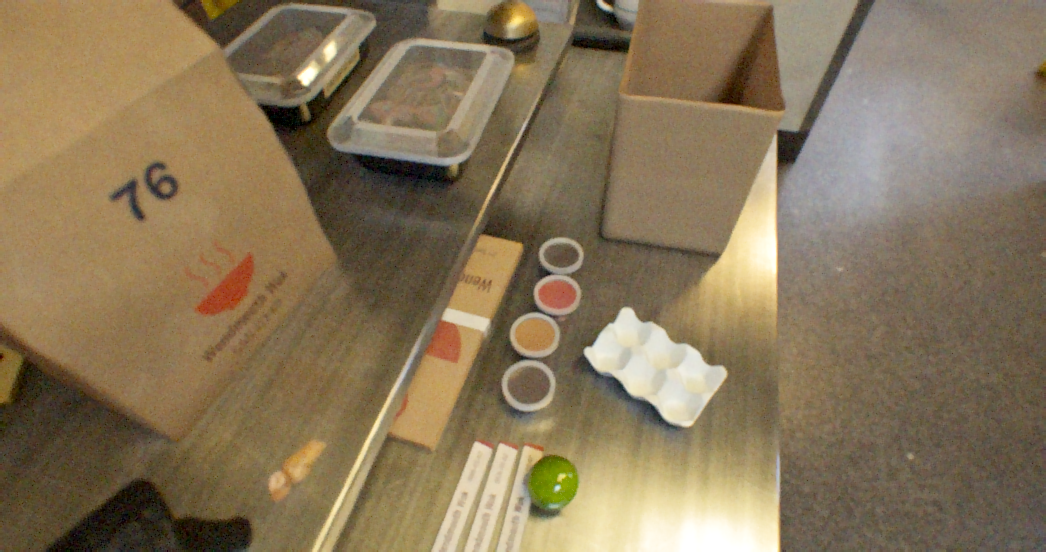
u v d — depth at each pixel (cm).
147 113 30.6
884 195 207.9
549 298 70.0
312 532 34.7
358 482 37.8
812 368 160.5
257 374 42.2
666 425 61.1
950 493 136.8
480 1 104.9
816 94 197.4
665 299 72.6
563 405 63.0
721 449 59.2
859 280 181.5
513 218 83.2
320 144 61.2
